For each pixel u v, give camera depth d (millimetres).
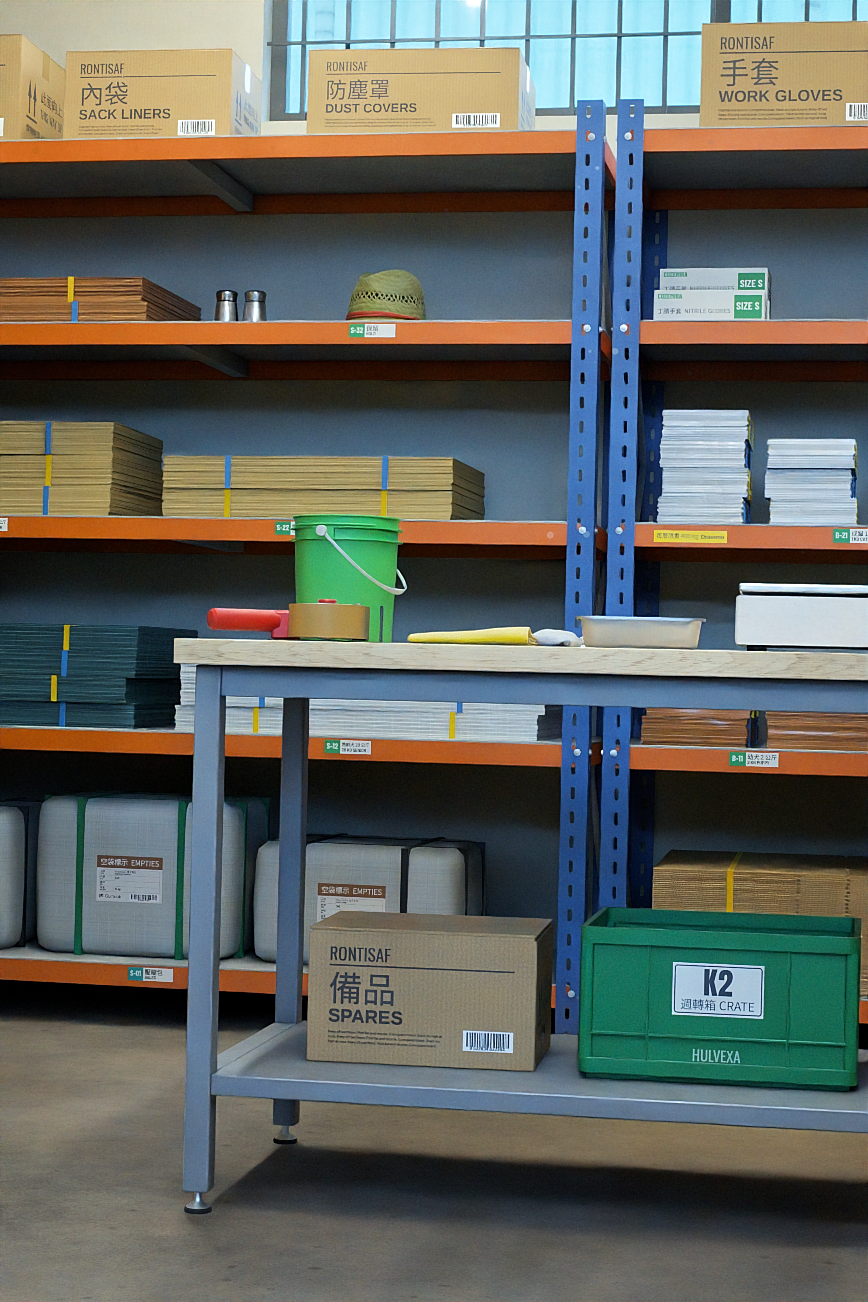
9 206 5717
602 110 4848
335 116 5026
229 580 5629
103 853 5121
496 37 5570
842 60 4851
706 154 5050
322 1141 3856
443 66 4996
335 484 5051
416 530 4907
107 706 5124
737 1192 3546
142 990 5589
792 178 5269
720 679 3203
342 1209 3372
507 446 5512
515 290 5515
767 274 4973
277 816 5597
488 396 5522
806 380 5359
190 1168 3323
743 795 5397
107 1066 4521
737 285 4985
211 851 3325
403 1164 3692
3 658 5151
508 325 4879
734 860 5078
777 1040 3312
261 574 5615
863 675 3139
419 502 5021
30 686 5136
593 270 4845
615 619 3274
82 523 5041
